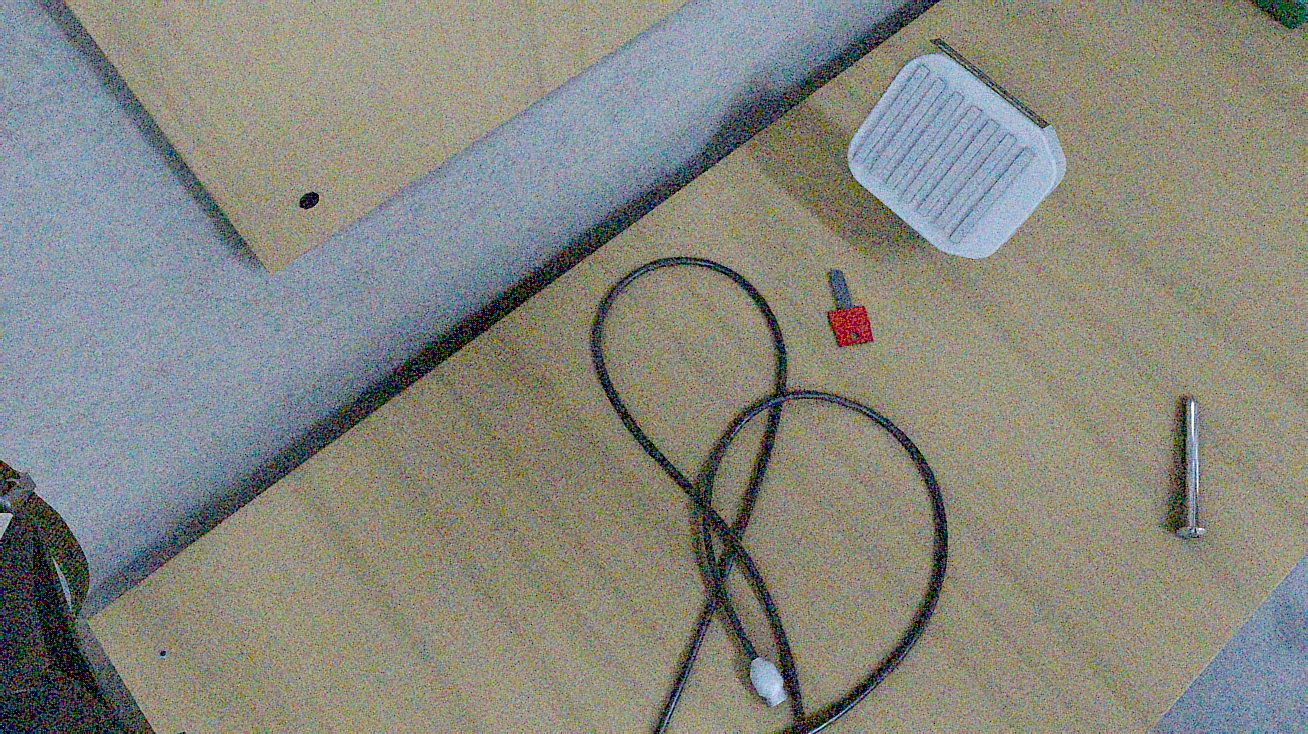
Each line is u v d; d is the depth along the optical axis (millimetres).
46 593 260
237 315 444
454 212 504
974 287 588
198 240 392
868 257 594
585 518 525
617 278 584
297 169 375
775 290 583
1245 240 606
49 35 287
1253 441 552
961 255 539
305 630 498
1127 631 507
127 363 417
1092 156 628
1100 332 577
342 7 332
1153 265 597
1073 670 499
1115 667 500
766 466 535
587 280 583
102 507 482
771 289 584
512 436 542
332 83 354
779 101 684
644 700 488
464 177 487
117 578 541
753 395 556
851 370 563
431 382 554
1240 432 554
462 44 387
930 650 501
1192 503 526
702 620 501
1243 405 560
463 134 431
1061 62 659
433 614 502
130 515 504
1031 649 502
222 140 338
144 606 500
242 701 483
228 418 501
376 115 383
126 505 495
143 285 389
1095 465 544
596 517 525
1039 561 521
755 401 554
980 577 517
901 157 539
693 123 617
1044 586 516
